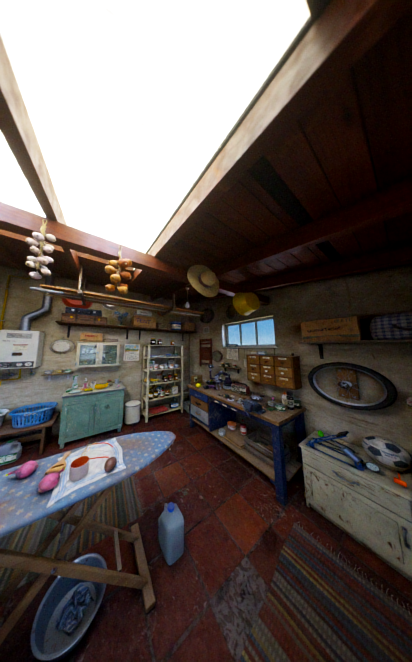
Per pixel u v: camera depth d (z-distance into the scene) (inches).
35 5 12.27
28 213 28.34
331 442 49.07
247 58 13.73
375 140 17.08
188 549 35.95
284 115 13.10
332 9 10.12
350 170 20.30
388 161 18.91
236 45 13.36
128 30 13.14
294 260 45.49
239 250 42.76
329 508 40.90
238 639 24.84
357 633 25.32
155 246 42.12
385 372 44.00
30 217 28.44
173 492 50.11
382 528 33.45
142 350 113.98
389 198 21.67
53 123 19.70
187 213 26.54
